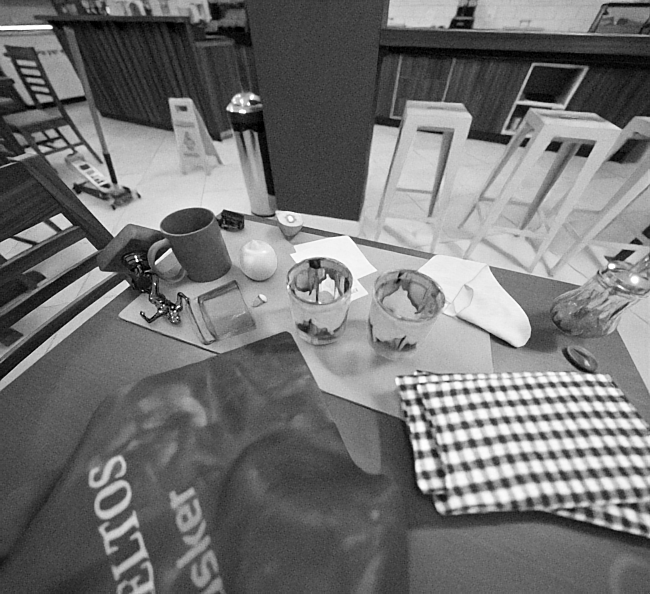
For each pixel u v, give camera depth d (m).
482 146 3.162
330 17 1.052
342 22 1.054
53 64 4.095
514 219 2.003
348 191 1.588
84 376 0.322
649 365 1.162
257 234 0.528
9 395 0.305
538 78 3.081
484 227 1.473
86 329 0.370
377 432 0.283
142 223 1.903
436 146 3.138
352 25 1.054
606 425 0.251
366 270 0.455
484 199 1.705
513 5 2.817
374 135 3.405
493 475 0.219
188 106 2.171
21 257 0.441
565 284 0.446
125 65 3.010
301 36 1.115
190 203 2.113
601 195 2.306
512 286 0.440
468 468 0.221
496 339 0.367
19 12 5.134
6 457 0.262
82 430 0.280
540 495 0.211
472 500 0.207
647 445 0.241
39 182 0.441
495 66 2.781
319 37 1.104
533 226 1.938
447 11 3.069
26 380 0.318
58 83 4.216
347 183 1.553
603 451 0.235
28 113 2.279
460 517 0.235
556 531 0.229
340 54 1.129
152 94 3.127
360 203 1.628
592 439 0.241
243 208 2.067
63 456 0.264
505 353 0.352
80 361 0.336
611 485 0.218
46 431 0.279
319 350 0.346
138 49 2.781
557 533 0.229
